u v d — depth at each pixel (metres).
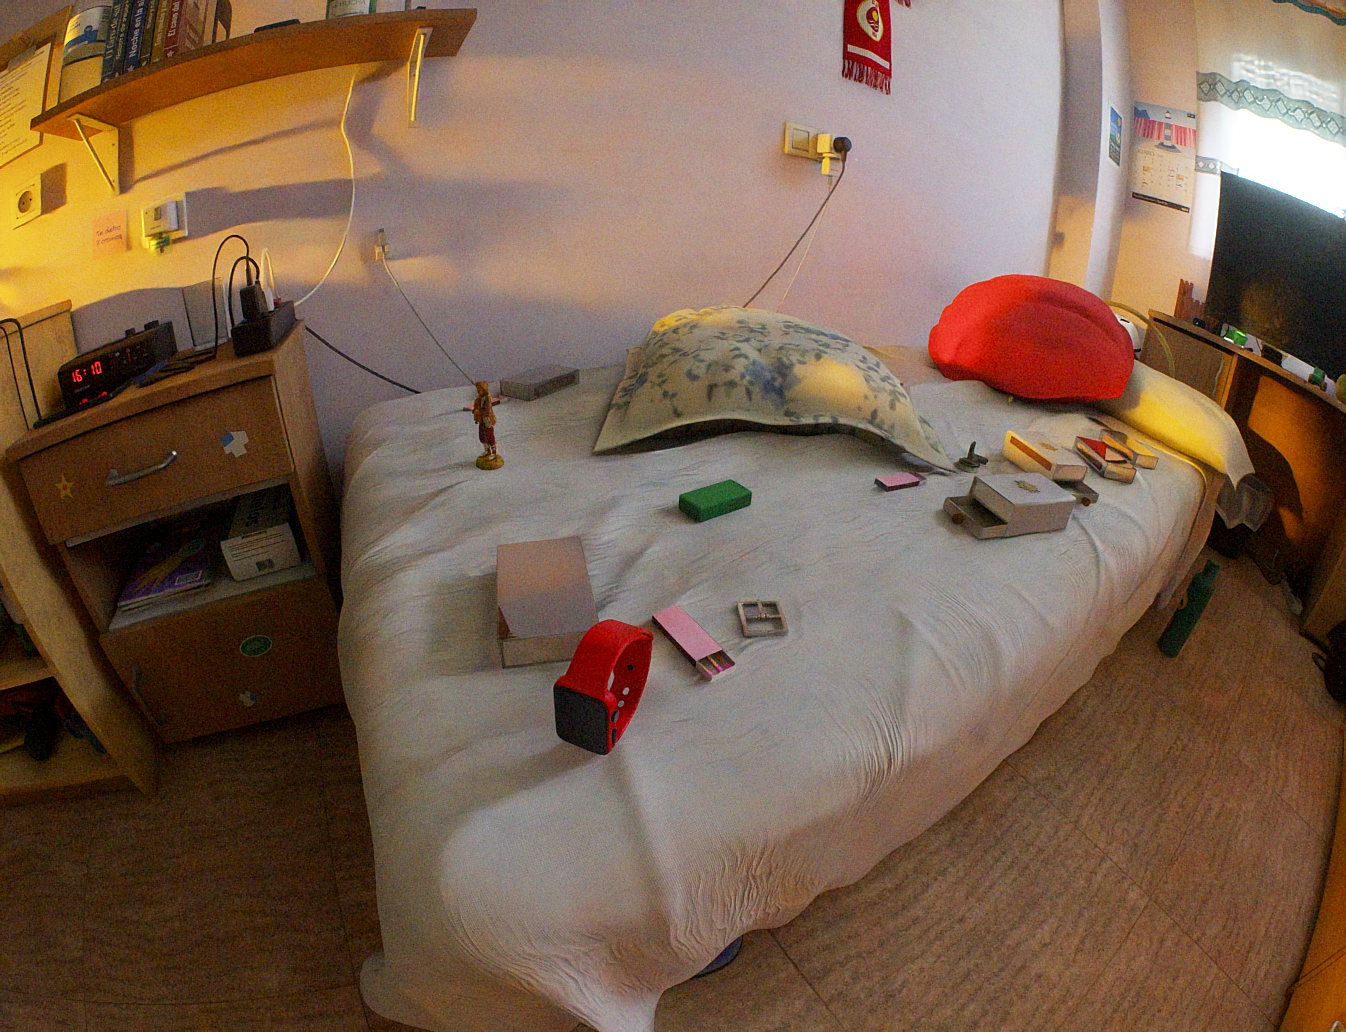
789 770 0.306
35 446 0.365
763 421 0.642
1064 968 0.450
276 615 0.663
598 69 0.789
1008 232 1.503
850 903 0.594
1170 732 0.763
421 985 0.234
